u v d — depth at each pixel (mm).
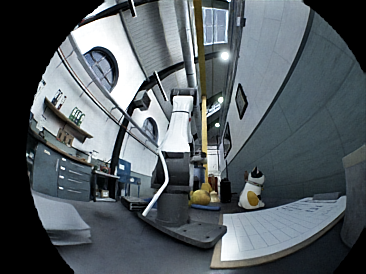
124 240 74
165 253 75
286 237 70
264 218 167
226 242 100
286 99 366
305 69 180
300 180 306
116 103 2102
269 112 549
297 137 333
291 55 212
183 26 1614
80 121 1026
